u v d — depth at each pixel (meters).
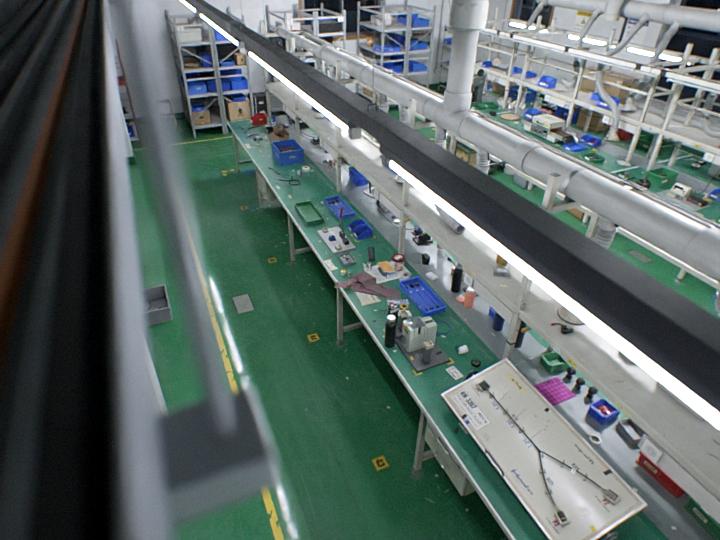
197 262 0.148
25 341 0.232
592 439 2.635
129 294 0.202
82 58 0.650
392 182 4.233
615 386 2.316
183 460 0.182
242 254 5.638
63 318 0.207
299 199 5.069
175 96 9.508
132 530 0.103
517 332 2.906
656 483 2.442
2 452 0.182
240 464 0.181
